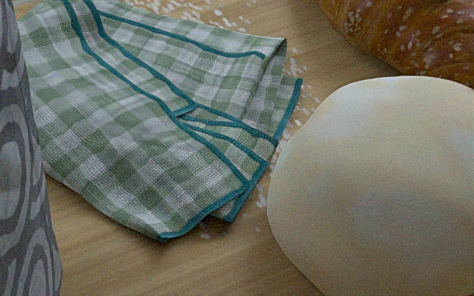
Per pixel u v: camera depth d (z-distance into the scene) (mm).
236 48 601
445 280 463
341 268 461
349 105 488
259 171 532
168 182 517
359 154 466
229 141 536
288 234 477
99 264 493
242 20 632
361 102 488
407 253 456
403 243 455
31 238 417
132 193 518
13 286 402
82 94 542
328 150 472
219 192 516
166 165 521
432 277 461
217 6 640
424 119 479
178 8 635
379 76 607
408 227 454
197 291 487
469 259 461
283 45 608
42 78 549
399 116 480
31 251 418
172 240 507
